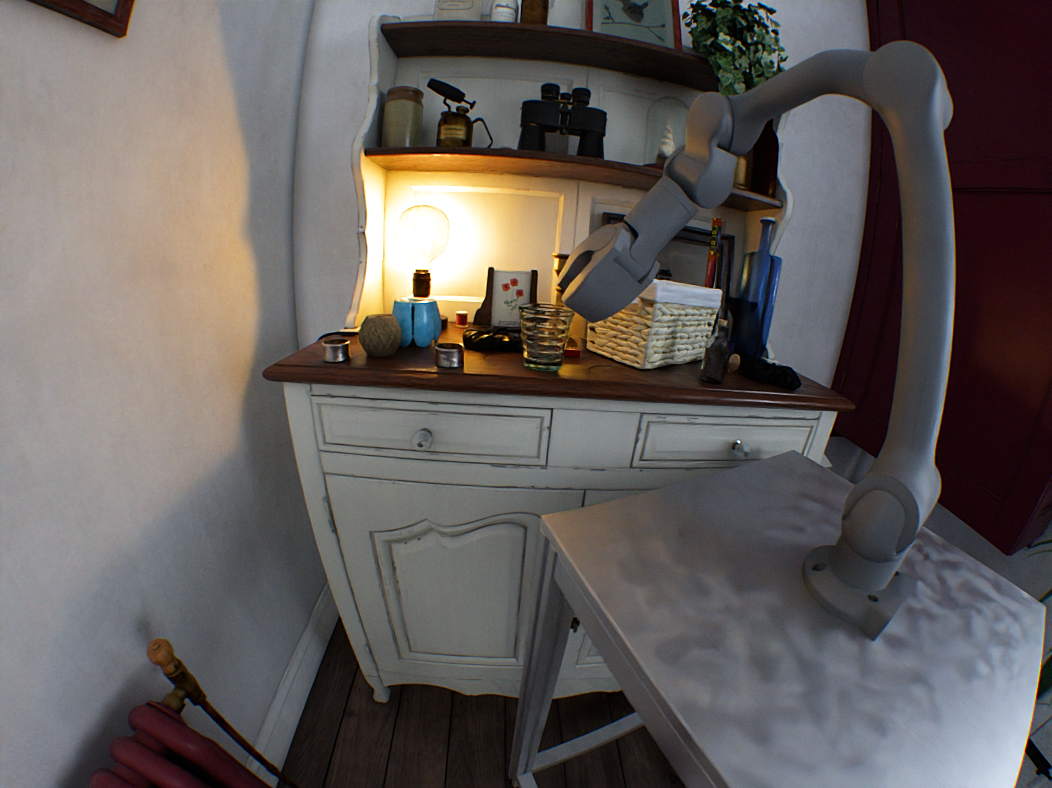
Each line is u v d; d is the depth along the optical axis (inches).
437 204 31.14
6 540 6.49
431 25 21.10
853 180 31.93
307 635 34.60
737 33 20.85
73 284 10.45
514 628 28.82
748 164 28.29
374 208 28.24
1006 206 15.83
